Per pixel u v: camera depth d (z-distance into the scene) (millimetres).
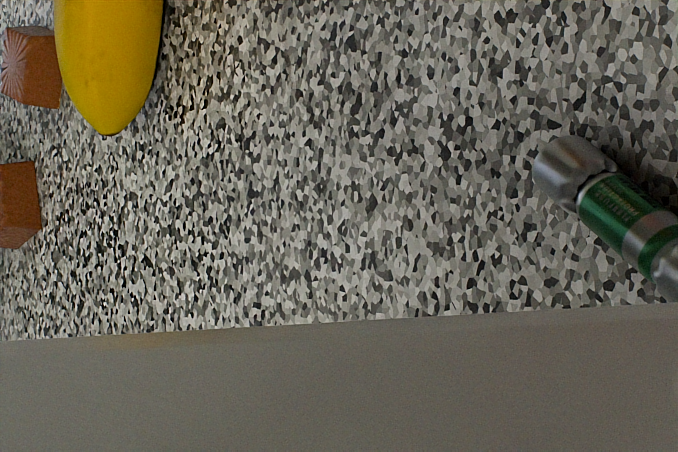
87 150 549
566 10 329
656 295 306
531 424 60
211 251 468
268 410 63
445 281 366
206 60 471
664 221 291
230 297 458
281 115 432
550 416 61
